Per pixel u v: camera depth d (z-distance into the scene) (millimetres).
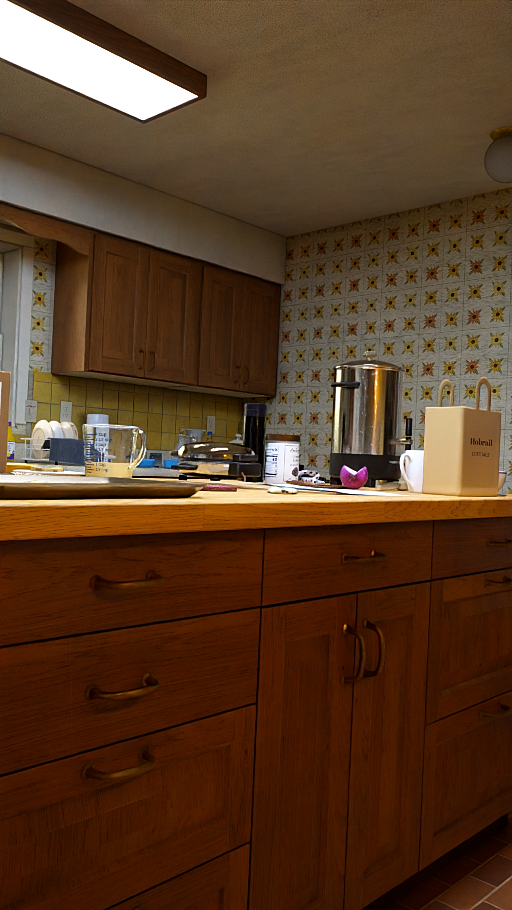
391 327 4456
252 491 1557
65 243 3885
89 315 3993
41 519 929
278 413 5033
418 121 3276
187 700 1175
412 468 1932
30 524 919
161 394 4744
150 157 3800
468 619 1810
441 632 1735
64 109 3311
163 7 2528
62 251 4152
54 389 4202
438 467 1836
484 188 4019
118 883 1090
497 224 4028
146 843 1135
